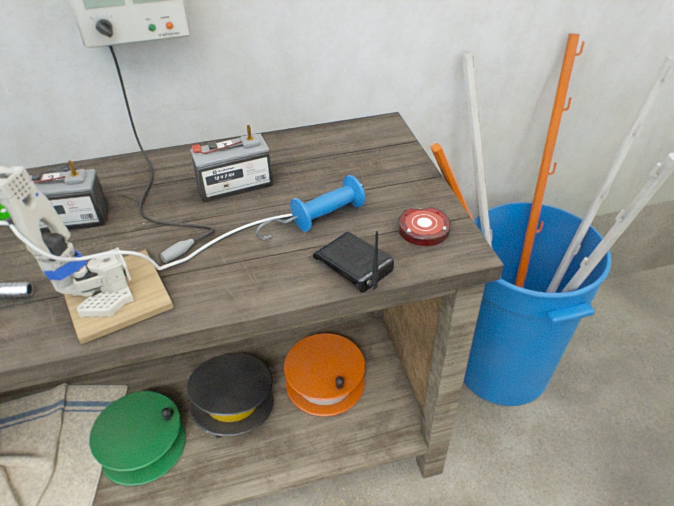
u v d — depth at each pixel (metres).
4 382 0.933
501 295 1.507
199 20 1.209
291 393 1.680
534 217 1.691
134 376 1.736
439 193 1.234
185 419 1.629
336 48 1.330
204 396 1.548
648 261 2.234
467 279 1.075
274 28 1.262
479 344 1.705
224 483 1.495
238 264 1.085
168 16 1.101
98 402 1.668
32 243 0.887
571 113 1.643
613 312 2.117
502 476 1.676
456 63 1.439
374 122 1.445
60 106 1.250
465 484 1.660
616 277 2.245
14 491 1.481
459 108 1.530
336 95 1.409
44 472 1.503
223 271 1.072
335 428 1.604
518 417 1.813
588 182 1.850
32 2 1.107
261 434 1.593
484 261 1.084
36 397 1.682
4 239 1.144
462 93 1.501
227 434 1.545
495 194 1.775
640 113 1.417
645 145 1.808
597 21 1.467
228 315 0.995
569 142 1.715
